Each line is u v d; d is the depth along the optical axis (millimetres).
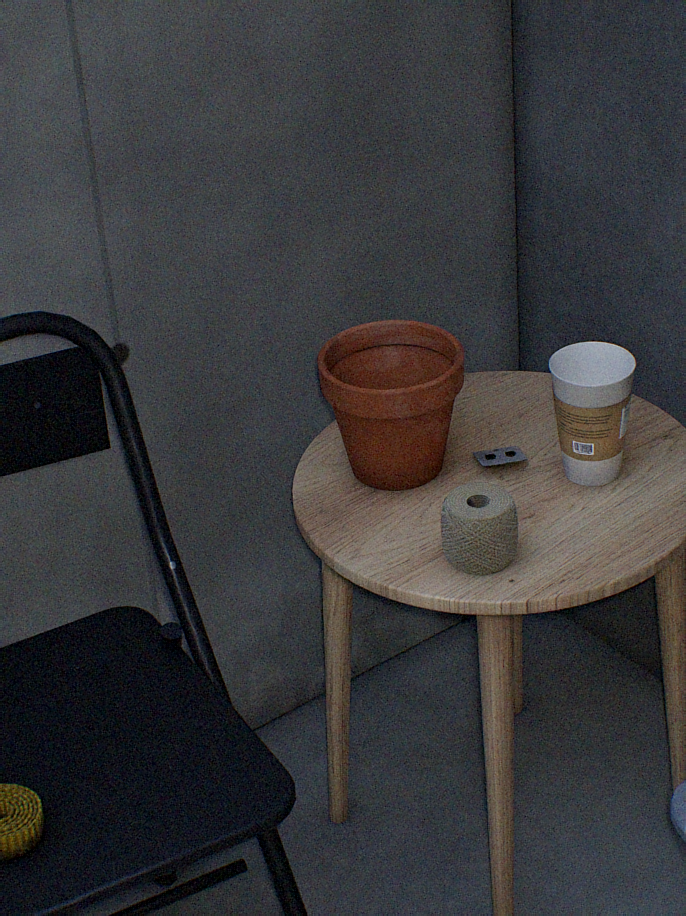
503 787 2193
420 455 2187
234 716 1987
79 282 2210
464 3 2377
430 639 2804
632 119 2325
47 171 2129
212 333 2351
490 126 2481
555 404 2168
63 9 2062
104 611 2144
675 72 2238
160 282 2276
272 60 2245
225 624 2555
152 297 2278
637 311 2448
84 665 2070
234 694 2615
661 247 2368
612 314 2490
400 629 2758
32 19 2046
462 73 2419
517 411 2336
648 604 2655
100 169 2167
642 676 2708
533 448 2269
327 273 2419
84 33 2088
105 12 2093
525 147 2507
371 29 2310
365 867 2445
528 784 2547
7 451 2057
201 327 2337
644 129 2315
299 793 2561
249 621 2578
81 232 2185
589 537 2120
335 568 2124
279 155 2304
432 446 2190
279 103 2274
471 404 2355
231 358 2383
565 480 2211
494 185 2526
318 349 2460
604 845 2449
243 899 2414
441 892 2402
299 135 2310
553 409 2334
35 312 2006
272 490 2509
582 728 2629
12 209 2122
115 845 1847
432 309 2548
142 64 2145
